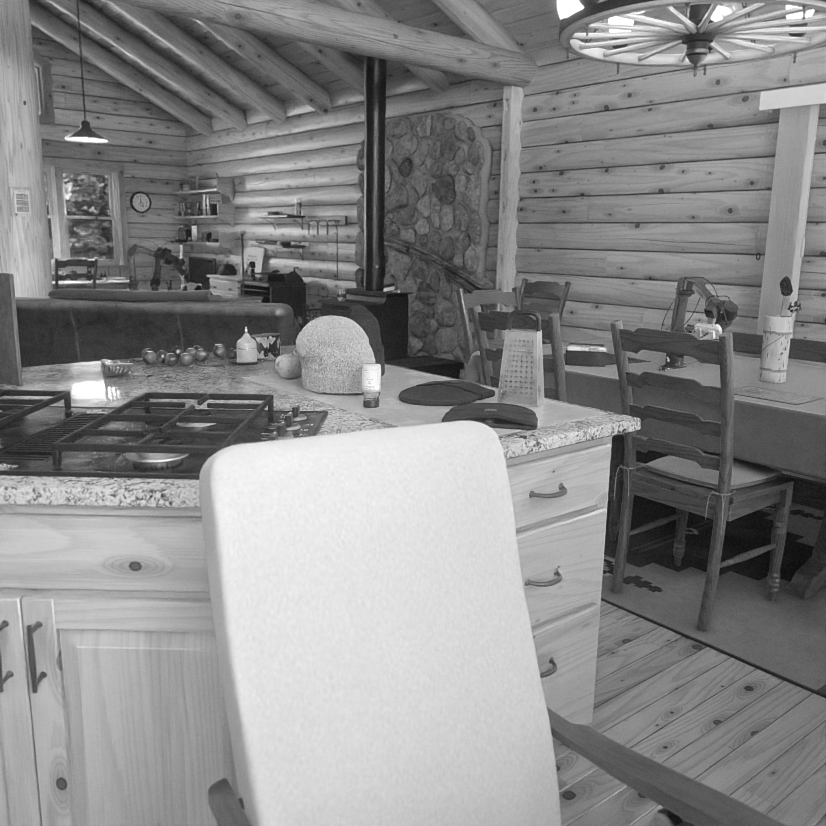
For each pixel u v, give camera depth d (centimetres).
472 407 188.6
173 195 1024.8
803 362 448.3
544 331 313.4
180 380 230.0
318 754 109.1
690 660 260.9
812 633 278.8
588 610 196.3
